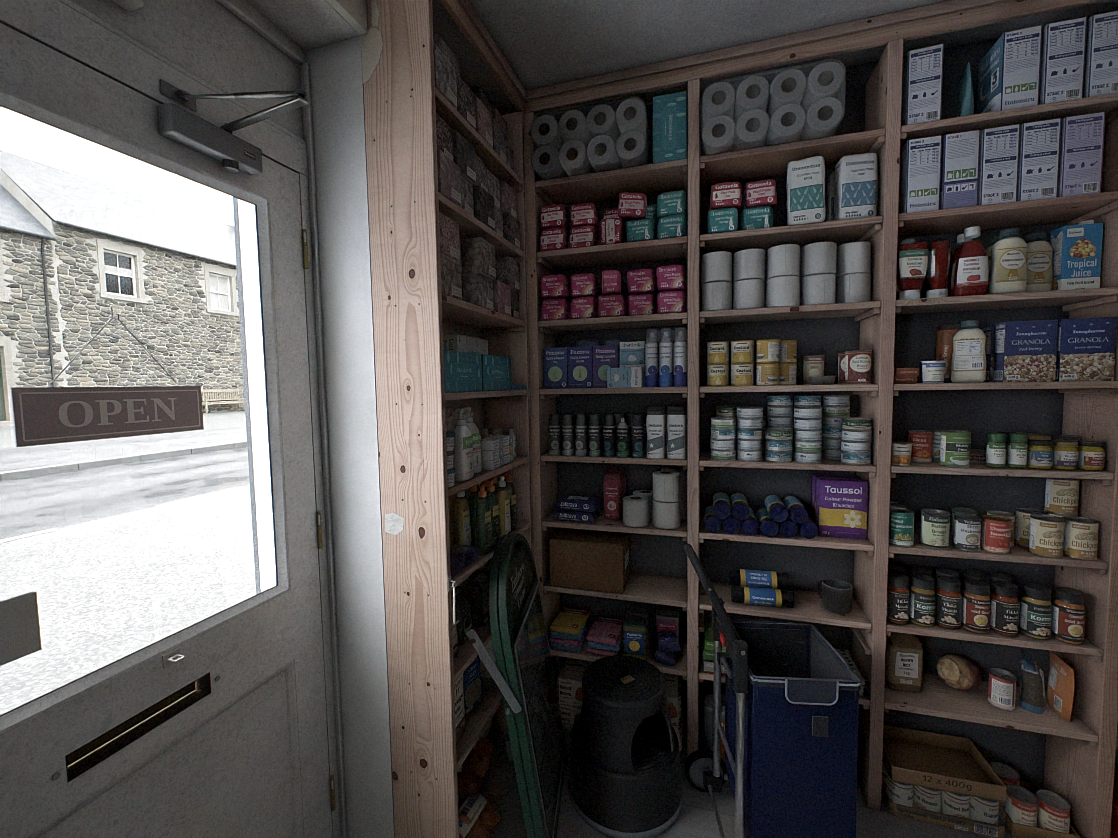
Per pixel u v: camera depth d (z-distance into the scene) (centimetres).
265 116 102.9
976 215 144.8
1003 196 140.8
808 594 180.3
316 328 134.7
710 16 144.3
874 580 156.6
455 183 132.3
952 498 167.7
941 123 143.3
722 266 164.9
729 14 143.7
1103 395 140.8
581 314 182.5
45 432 80.2
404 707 136.1
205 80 107.1
